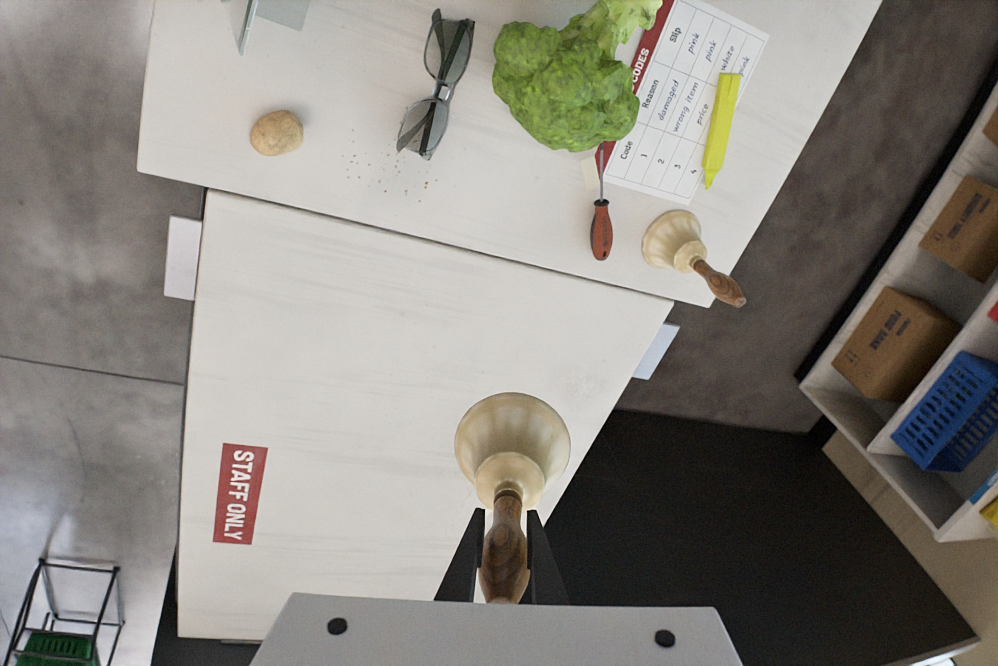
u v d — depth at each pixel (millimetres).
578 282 715
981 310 1654
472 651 153
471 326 715
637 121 609
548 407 378
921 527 2058
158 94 487
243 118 519
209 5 458
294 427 743
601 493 1746
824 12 582
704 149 647
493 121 576
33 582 1919
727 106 610
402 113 551
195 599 905
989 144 1769
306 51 499
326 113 534
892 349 1972
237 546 851
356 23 496
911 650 1594
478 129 577
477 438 367
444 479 868
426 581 1014
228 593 913
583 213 660
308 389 713
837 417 2115
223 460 747
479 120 572
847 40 606
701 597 1517
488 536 275
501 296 700
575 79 443
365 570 955
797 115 649
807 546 1882
